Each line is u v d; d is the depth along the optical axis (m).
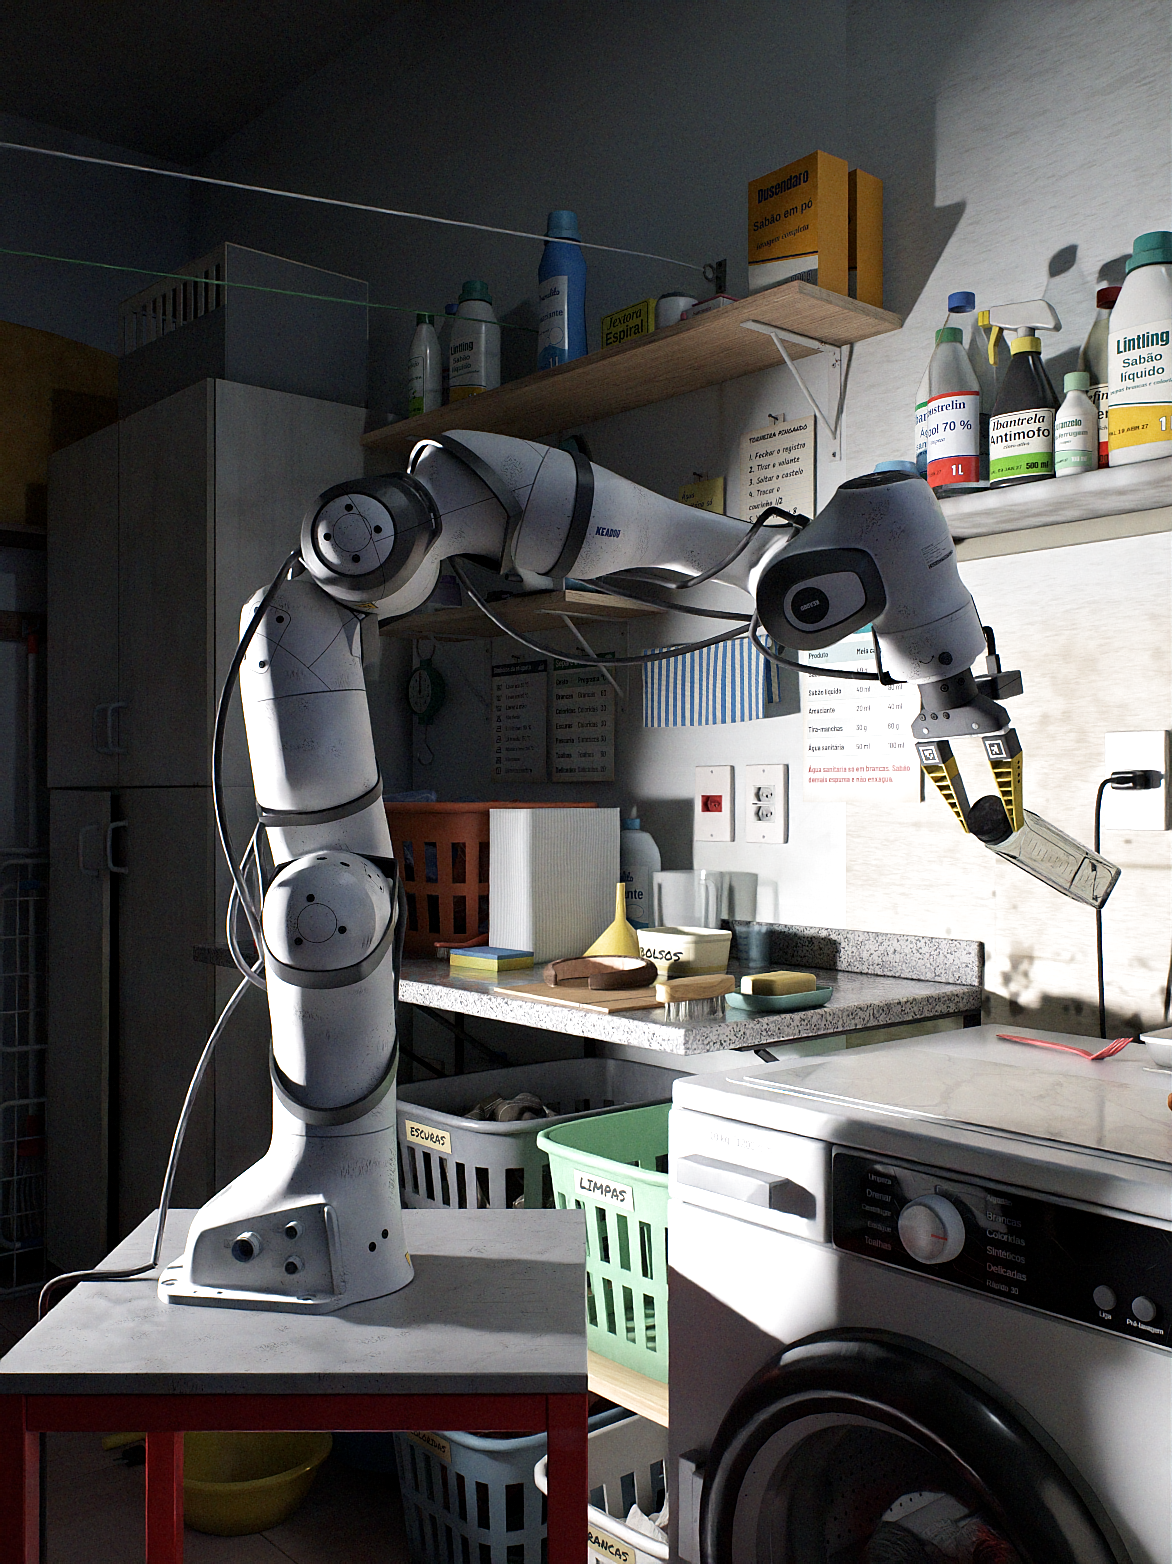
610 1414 2.044
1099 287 1.788
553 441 2.600
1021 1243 1.133
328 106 3.197
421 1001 1.944
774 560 1.269
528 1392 1.099
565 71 2.574
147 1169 2.850
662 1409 1.660
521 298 2.671
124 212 3.615
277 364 2.788
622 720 2.459
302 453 2.780
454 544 1.287
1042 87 1.848
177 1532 1.513
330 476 2.820
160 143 3.590
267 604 1.242
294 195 1.790
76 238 3.536
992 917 1.904
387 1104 1.296
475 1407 1.100
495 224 2.732
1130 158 1.757
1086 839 1.801
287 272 2.803
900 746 2.009
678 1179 1.389
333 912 1.191
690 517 1.359
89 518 3.074
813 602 1.248
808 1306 1.305
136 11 2.987
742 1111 1.362
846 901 2.090
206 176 3.652
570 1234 1.447
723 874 2.278
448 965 2.154
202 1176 2.666
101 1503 2.319
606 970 1.963
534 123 2.642
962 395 1.761
